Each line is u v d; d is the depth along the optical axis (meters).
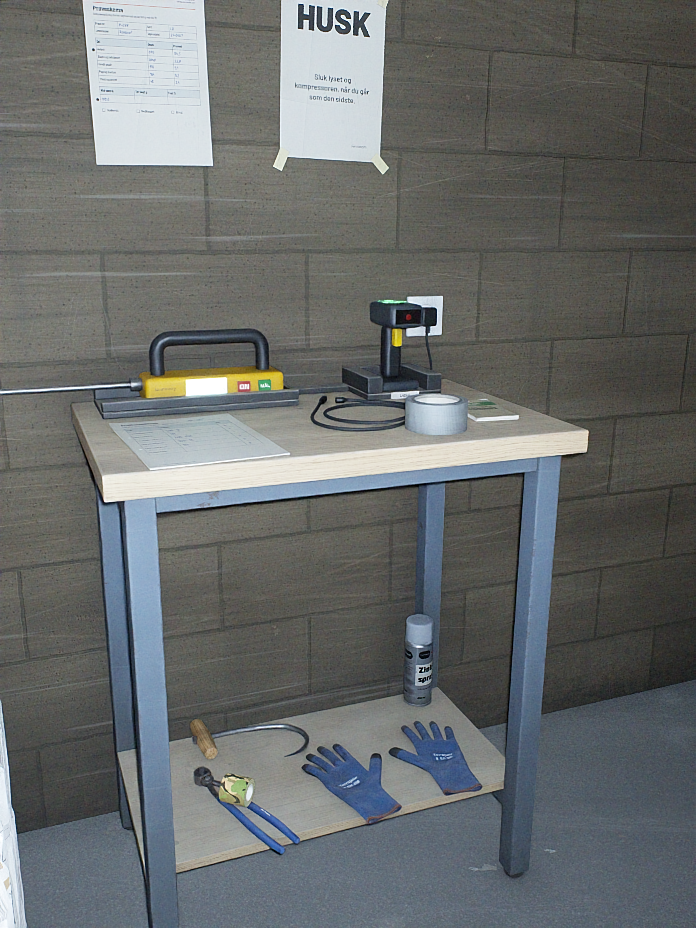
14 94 1.489
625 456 2.185
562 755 2.134
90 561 1.751
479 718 2.233
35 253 1.566
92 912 1.641
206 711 1.937
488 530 2.090
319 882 1.719
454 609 2.114
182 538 1.810
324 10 1.638
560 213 1.937
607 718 2.294
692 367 2.189
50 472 1.676
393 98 1.731
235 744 1.824
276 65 1.633
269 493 1.326
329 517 1.923
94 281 1.615
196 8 1.556
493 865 1.768
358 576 1.990
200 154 1.618
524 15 1.786
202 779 1.682
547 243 1.945
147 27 1.536
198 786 1.688
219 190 1.655
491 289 1.923
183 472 1.230
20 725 1.787
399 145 1.761
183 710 1.915
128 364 1.677
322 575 1.955
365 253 1.794
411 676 1.956
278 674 1.980
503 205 1.881
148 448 1.320
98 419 1.518
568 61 1.849
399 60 1.716
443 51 1.744
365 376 1.696
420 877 1.734
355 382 1.742
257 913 1.641
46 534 1.704
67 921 1.619
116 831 1.857
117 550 1.685
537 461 1.493
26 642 1.746
